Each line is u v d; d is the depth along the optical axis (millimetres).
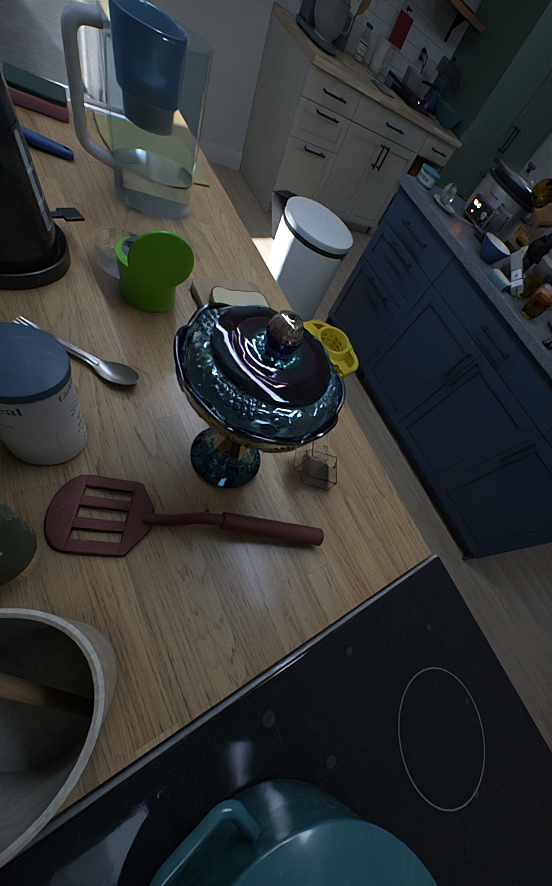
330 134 2306
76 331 446
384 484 571
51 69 978
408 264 1608
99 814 264
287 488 481
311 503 487
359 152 2507
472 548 1759
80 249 511
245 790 304
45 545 327
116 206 589
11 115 340
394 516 548
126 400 433
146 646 326
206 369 257
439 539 1847
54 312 444
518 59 2427
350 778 352
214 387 254
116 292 504
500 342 1393
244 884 202
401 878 235
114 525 356
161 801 283
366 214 3042
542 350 1263
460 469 1696
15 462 347
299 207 1389
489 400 1498
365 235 3300
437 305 1572
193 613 357
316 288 1561
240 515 388
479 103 2639
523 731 471
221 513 420
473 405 1563
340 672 396
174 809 284
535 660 1756
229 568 394
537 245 1486
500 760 436
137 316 501
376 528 520
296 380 278
